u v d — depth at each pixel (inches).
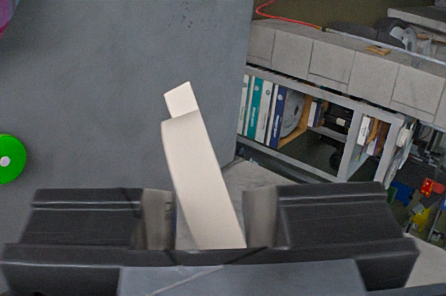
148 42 18.15
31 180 15.60
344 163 77.04
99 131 17.77
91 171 18.24
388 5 174.66
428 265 21.12
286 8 98.18
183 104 10.28
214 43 22.17
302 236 2.99
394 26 164.36
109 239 2.97
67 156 16.76
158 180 22.69
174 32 19.28
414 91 66.54
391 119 67.99
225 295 2.38
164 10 18.16
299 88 77.86
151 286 2.44
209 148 6.25
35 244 2.72
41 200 3.24
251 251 2.69
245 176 28.20
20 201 15.47
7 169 14.00
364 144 74.61
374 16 161.59
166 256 2.66
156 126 20.85
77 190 3.36
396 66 67.18
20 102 13.95
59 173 16.71
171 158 6.28
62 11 13.94
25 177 15.30
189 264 2.60
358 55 71.07
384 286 2.81
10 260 2.57
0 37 11.63
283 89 80.82
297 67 80.01
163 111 20.86
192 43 20.67
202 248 5.99
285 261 2.61
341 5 126.99
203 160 6.17
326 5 117.21
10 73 13.18
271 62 83.44
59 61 14.71
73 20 14.49
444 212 289.07
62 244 2.91
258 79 83.96
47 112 15.12
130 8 16.51
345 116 134.98
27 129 14.63
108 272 2.60
